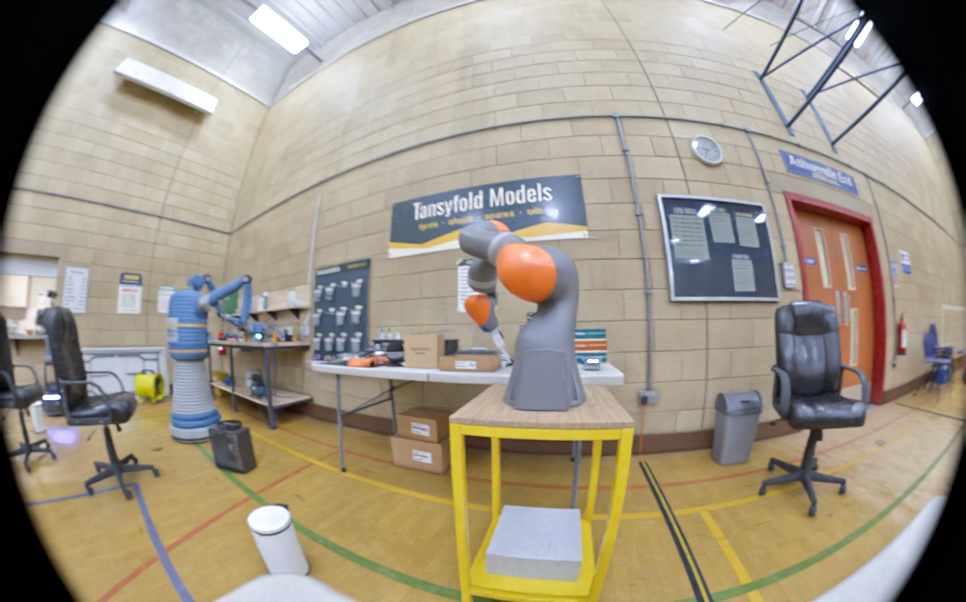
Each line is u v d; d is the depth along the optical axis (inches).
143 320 80.11
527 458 75.07
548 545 27.34
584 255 75.73
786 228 53.65
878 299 34.67
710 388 63.77
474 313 53.06
